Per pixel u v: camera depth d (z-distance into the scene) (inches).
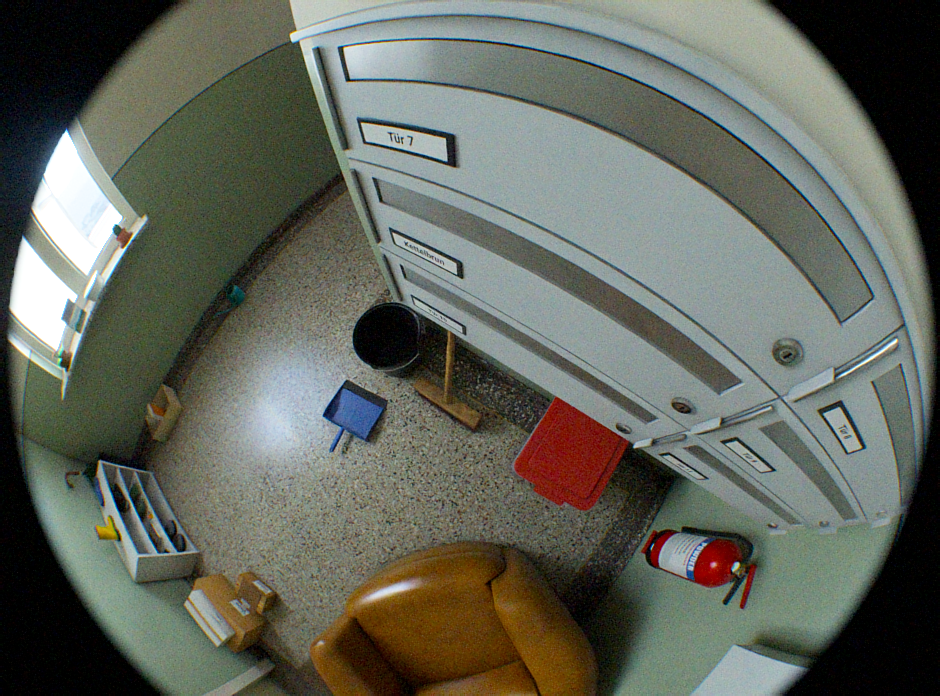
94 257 92.79
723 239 4.02
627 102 3.22
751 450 7.76
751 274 4.03
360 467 51.32
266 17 19.86
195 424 52.96
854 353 2.51
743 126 2.12
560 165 5.14
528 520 47.88
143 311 40.83
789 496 7.53
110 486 27.48
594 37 2.37
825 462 4.68
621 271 6.64
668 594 25.88
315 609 39.88
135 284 35.86
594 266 6.99
